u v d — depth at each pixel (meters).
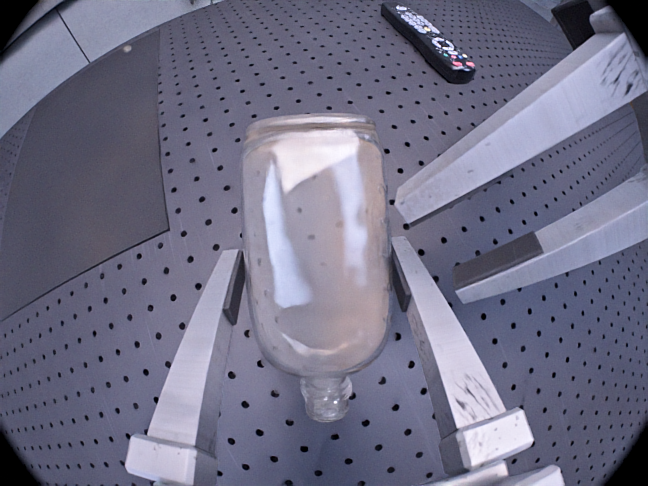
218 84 0.281
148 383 0.174
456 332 0.073
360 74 0.286
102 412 0.160
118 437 0.153
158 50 0.319
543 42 0.395
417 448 0.162
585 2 0.063
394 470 0.156
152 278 0.203
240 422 0.168
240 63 0.295
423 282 0.092
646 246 0.220
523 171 0.250
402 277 0.095
